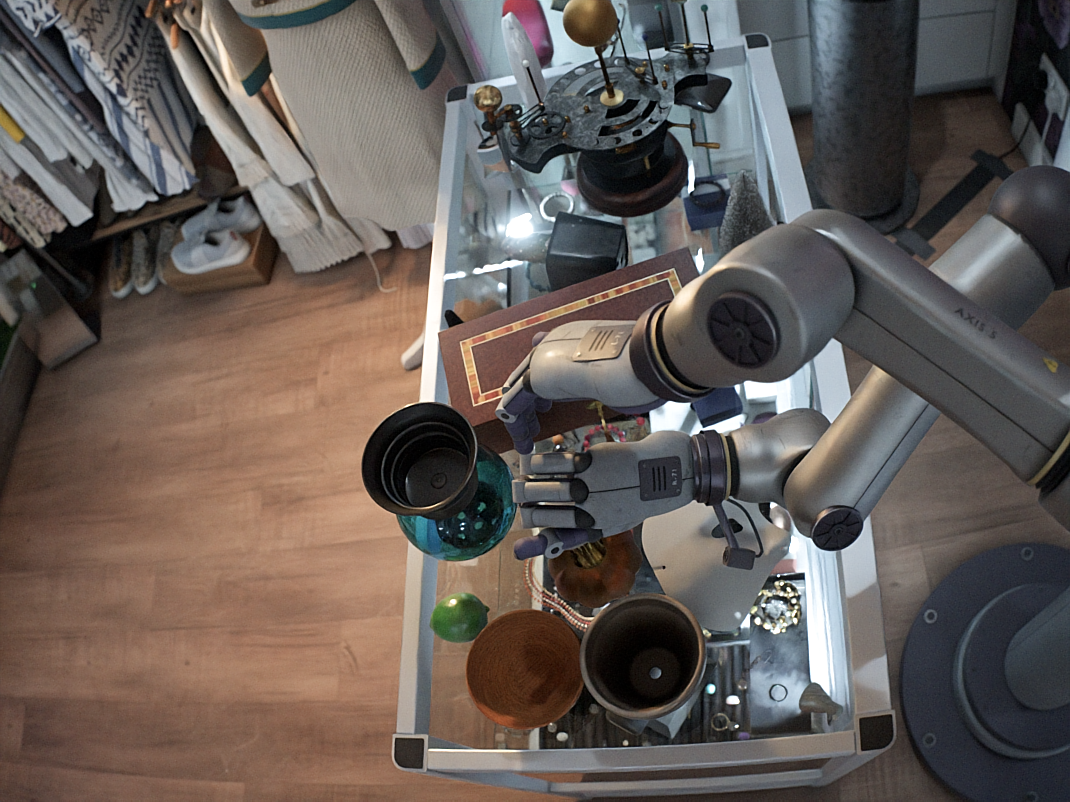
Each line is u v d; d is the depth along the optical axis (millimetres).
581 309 945
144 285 2642
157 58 1968
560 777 1279
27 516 2379
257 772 1792
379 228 2251
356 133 1492
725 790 1434
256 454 2225
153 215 2527
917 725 1413
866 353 488
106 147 1909
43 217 2099
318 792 1733
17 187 1995
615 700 739
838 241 469
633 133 1054
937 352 452
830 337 454
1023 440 433
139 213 2539
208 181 2389
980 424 450
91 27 1701
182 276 2501
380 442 788
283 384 2312
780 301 430
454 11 1248
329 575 1990
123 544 2215
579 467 688
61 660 2091
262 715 1859
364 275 2416
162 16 1724
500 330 963
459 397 936
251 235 2481
